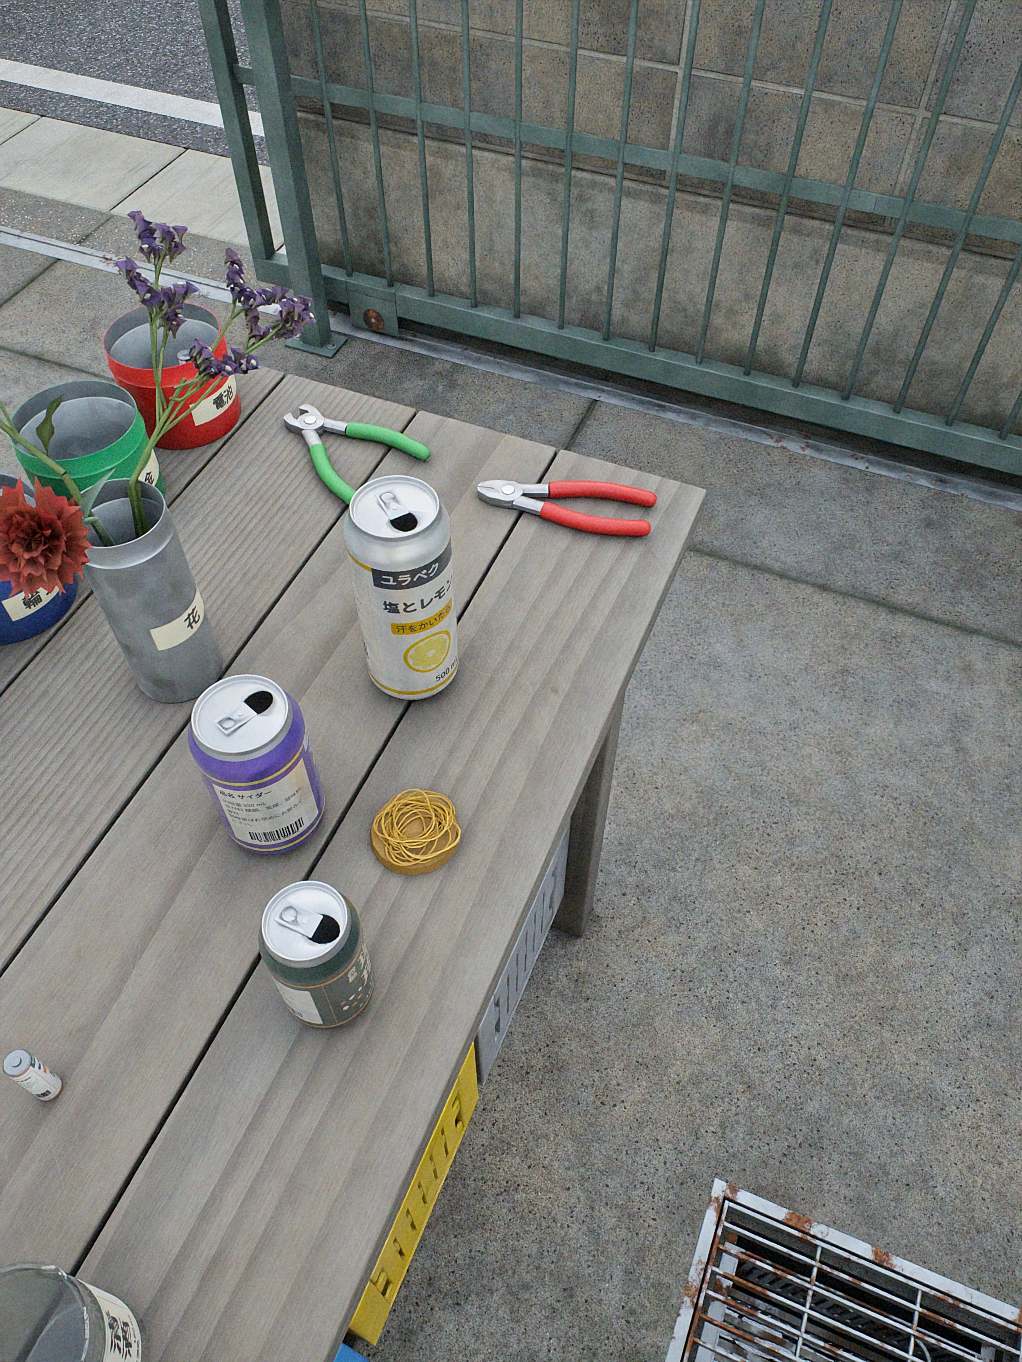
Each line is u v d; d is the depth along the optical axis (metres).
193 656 0.710
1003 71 1.573
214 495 0.867
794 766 1.651
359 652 0.766
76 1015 0.600
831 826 1.585
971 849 1.563
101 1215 0.537
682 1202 1.265
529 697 0.742
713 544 1.951
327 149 2.121
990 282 1.804
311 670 0.755
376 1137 0.561
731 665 1.775
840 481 2.061
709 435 2.143
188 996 0.607
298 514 0.854
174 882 0.652
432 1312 1.193
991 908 1.504
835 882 1.528
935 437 1.979
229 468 0.888
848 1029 1.396
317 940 0.610
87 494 0.567
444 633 0.688
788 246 1.897
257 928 0.634
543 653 0.767
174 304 0.569
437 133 2.013
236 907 0.642
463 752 0.713
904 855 1.556
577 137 1.829
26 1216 0.536
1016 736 1.689
